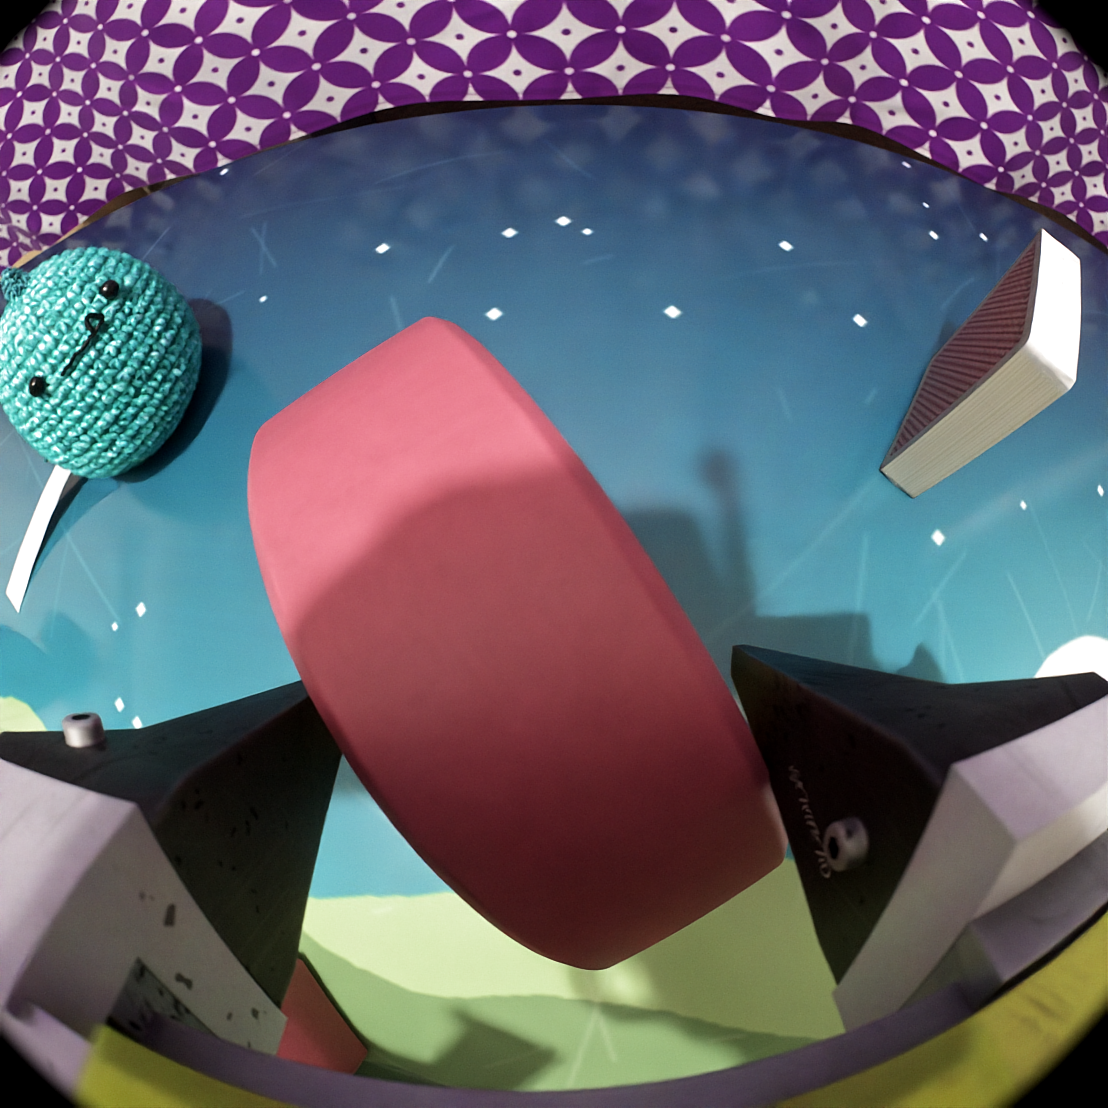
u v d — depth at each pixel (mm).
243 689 166
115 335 133
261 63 176
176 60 150
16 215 206
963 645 151
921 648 152
